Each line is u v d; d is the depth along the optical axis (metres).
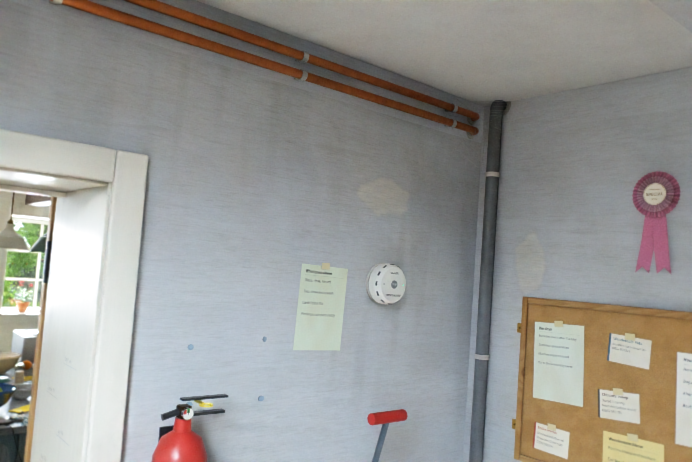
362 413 1.623
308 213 1.509
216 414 1.347
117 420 1.190
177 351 1.287
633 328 1.520
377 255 1.658
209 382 1.336
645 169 1.548
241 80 1.388
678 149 1.492
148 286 1.248
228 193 1.367
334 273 1.559
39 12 1.115
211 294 1.338
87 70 1.169
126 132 1.218
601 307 1.581
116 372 1.189
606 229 1.611
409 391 1.738
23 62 1.098
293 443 1.481
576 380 1.620
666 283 1.483
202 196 1.326
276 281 1.449
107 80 1.194
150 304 1.250
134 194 1.211
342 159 1.580
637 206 1.538
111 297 1.183
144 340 1.241
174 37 1.248
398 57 1.573
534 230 1.775
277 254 1.450
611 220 1.603
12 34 1.087
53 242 1.446
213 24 1.299
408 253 1.735
